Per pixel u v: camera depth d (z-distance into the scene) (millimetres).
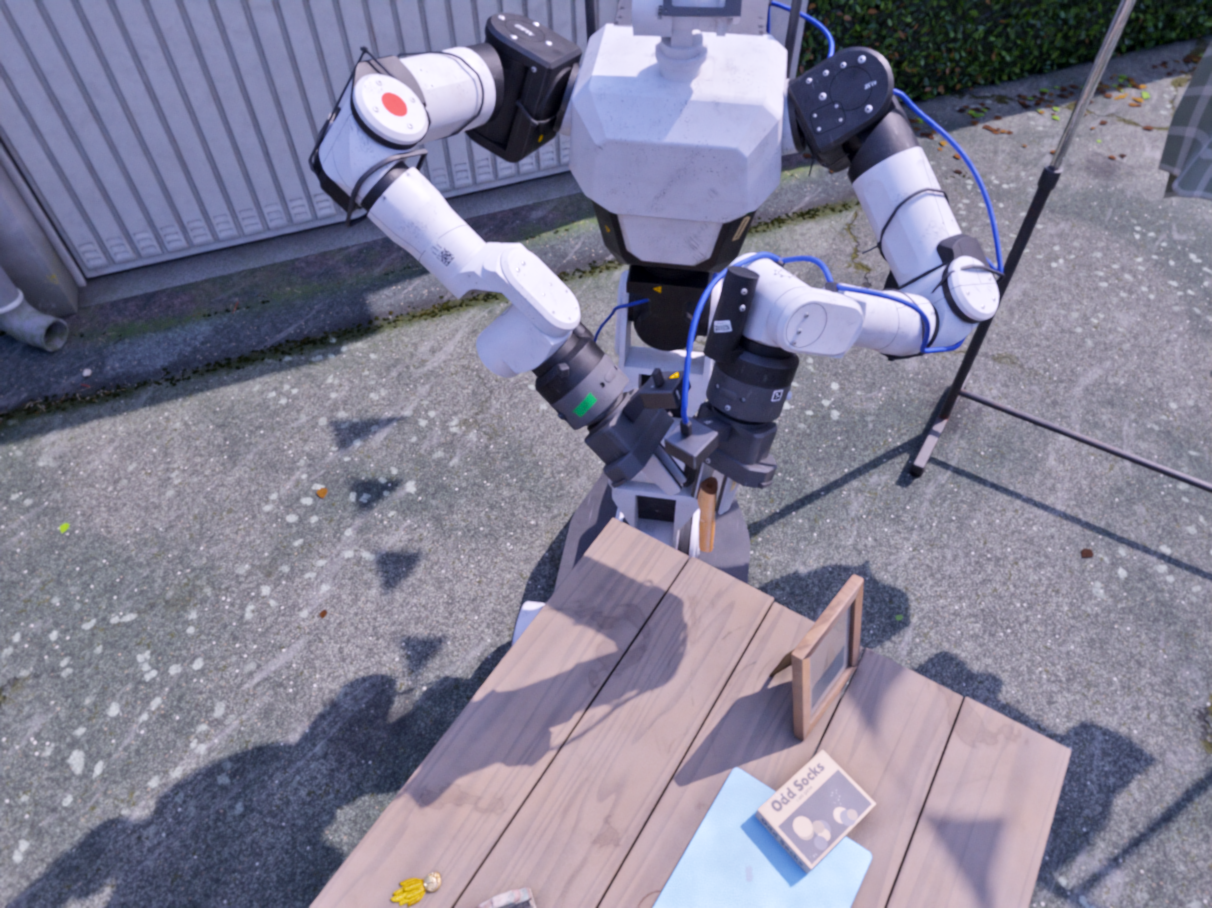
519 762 1120
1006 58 3779
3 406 2568
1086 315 2855
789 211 3265
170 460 2422
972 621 2090
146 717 1921
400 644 2043
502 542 2238
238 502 2323
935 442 2397
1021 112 3768
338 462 2418
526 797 1093
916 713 1166
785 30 3143
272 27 2599
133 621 2082
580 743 1137
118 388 2610
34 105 2497
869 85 967
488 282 873
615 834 1061
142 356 2712
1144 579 2171
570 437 2485
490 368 950
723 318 841
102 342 2752
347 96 896
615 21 1063
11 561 2195
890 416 2545
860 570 2186
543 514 2300
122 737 1891
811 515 2301
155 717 1921
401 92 850
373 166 834
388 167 841
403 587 2147
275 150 2872
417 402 2577
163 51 2537
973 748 1134
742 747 1134
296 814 1783
